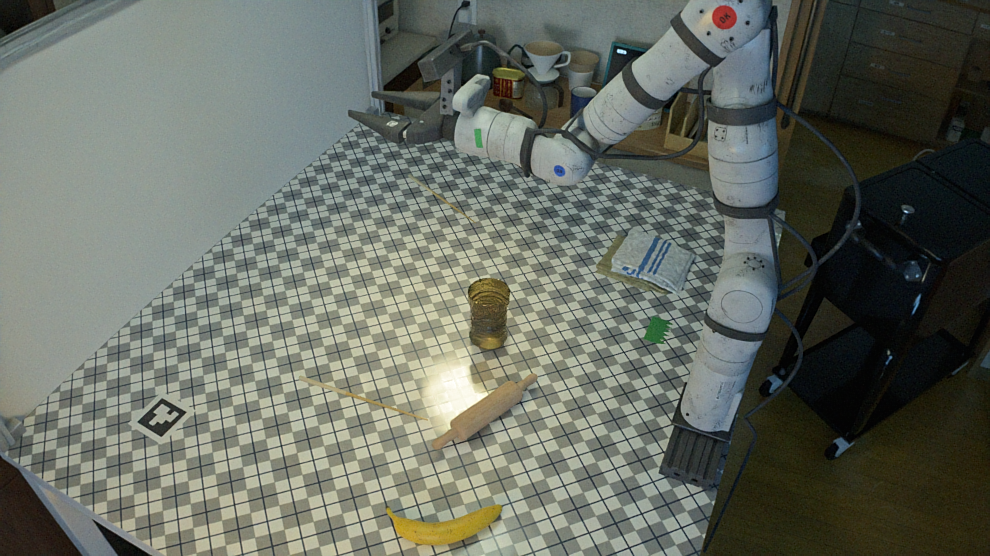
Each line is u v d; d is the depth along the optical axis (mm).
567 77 2454
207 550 1068
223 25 1444
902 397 2317
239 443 1223
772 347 2630
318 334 1426
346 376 1346
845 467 2227
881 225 1831
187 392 1304
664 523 1126
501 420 1278
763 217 965
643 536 1109
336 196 1783
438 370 1363
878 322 1937
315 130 1870
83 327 1325
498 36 2490
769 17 812
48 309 1234
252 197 1710
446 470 1197
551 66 2194
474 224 1706
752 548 2017
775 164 931
